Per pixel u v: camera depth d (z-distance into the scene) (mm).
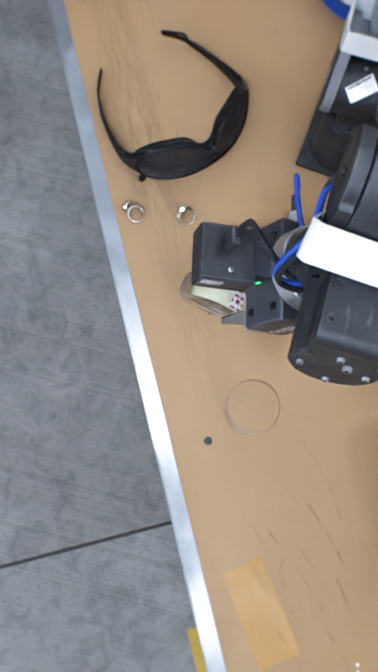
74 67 688
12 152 1622
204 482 624
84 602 1461
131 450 1513
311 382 640
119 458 1510
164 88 686
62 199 1605
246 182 671
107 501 1495
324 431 633
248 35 697
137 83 686
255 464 627
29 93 1647
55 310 1562
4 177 1611
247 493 623
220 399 636
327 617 607
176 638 1452
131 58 691
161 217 664
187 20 698
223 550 615
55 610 1458
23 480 1500
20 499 1493
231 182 671
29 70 1657
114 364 1543
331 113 590
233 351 644
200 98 685
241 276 389
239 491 623
